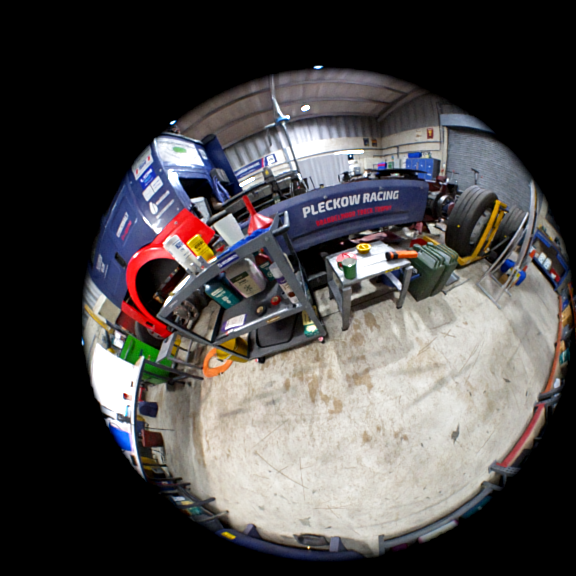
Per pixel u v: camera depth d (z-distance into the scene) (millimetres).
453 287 990
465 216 692
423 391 638
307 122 1948
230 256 303
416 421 547
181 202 386
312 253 1683
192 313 1024
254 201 1086
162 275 747
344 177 1626
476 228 732
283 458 555
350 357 903
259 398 844
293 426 690
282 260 377
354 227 952
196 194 918
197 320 1793
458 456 297
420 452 422
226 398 875
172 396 948
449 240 1054
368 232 2008
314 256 1693
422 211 887
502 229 625
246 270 645
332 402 748
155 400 921
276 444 620
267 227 498
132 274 363
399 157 2947
